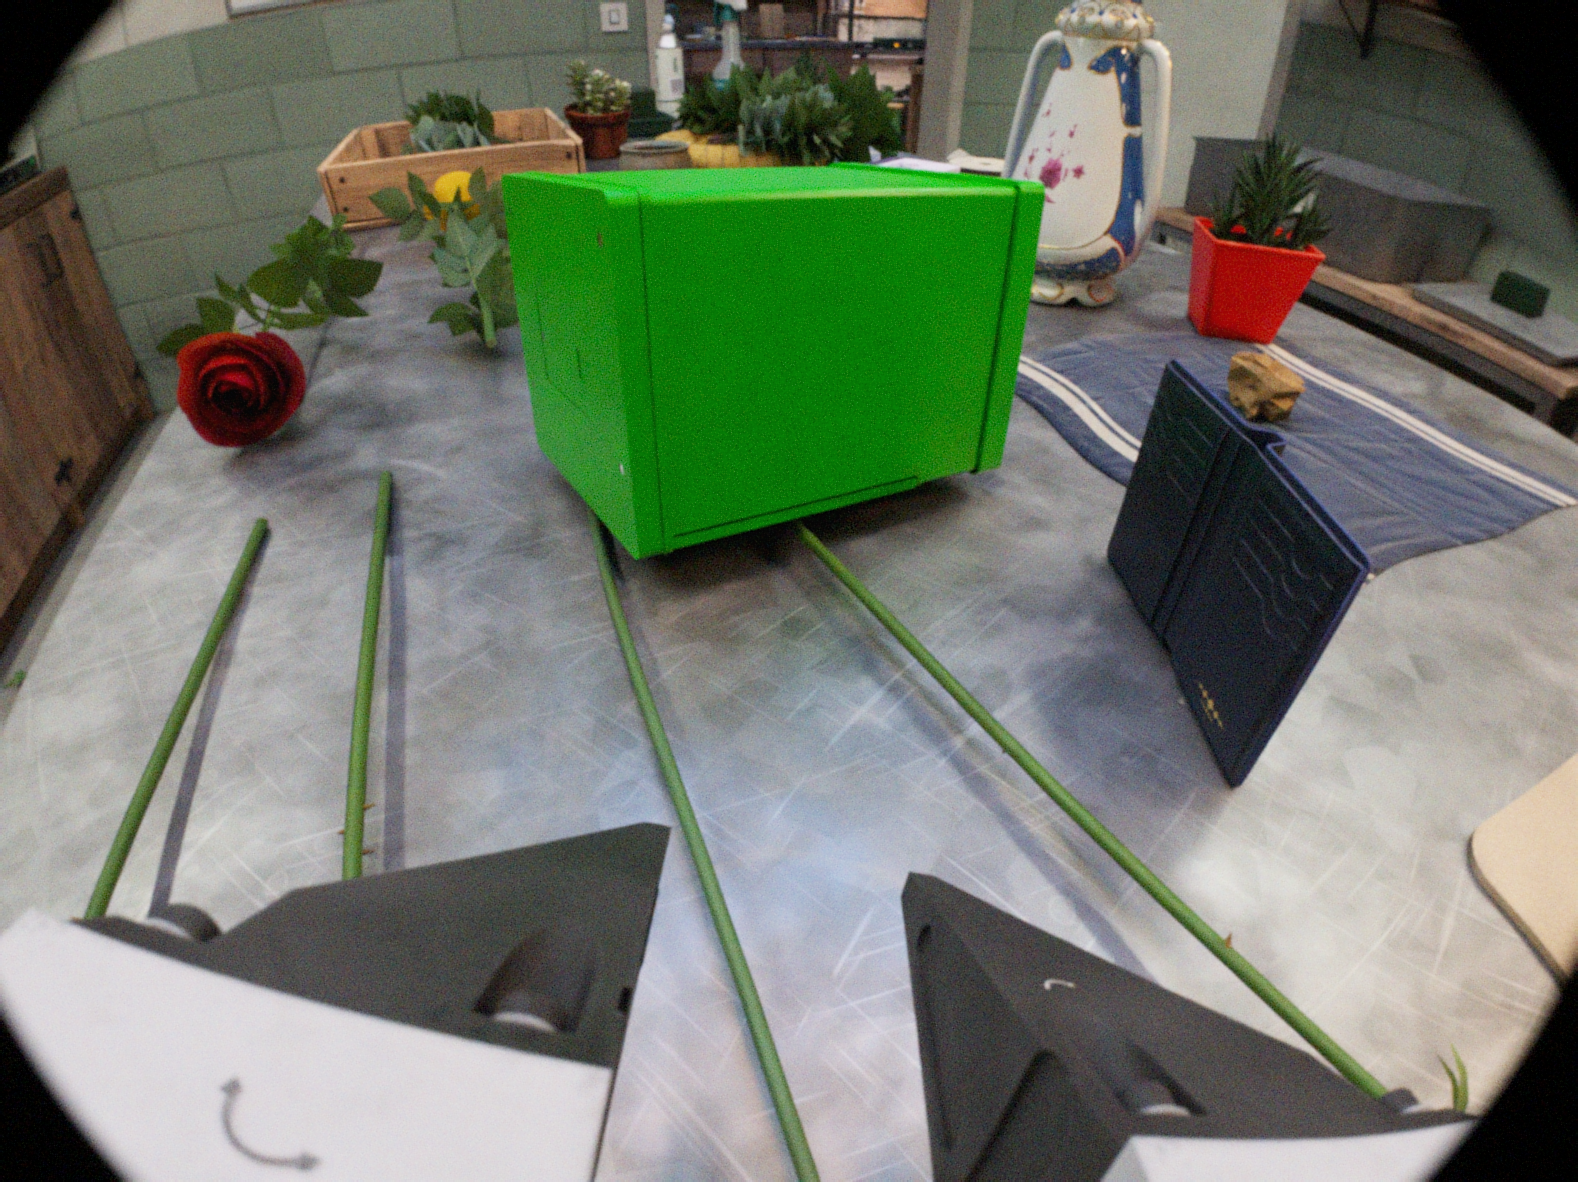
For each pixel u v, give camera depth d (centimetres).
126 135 199.1
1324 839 22.6
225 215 224.4
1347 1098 5.9
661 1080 17.6
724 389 27.7
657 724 24.6
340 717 26.5
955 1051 8.2
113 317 224.0
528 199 29.7
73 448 192.0
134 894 20.7
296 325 44.9
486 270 48.5
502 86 231.3
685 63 553.6
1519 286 146.9
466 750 25.5
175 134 205.1
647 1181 15.8
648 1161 16.2
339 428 44.1
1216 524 25.7
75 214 201.3
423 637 29.9
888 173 35.4
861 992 19.3
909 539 35.3
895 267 29.0
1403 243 151.9
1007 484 39.1
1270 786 24.2
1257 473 23.1
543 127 115.0
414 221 71.2
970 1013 8.1
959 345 32.5
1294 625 20.9
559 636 30.0
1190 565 27.3
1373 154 187.0
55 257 189.3
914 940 10.4
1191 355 53.4
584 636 30.0
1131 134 53.8
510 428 43.9
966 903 10.3
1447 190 164.8
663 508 28.6
